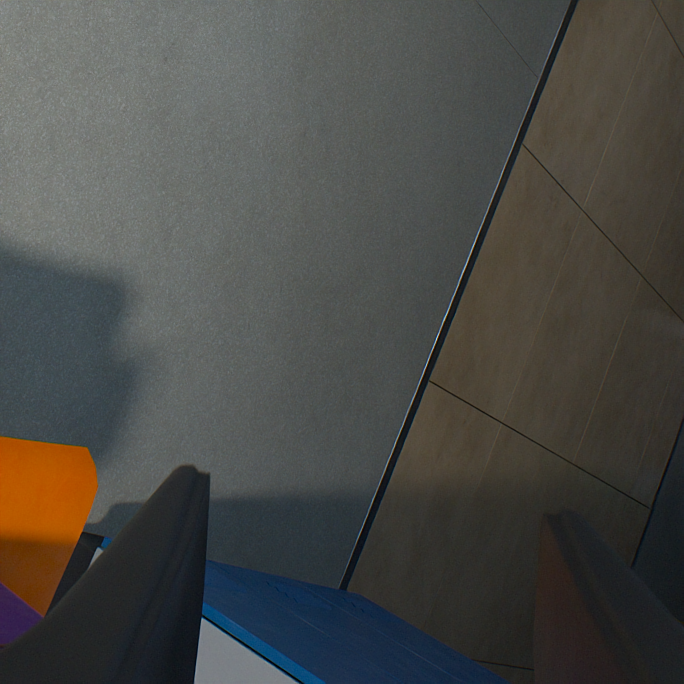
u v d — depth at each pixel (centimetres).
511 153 275.3
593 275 327.4
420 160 245.8
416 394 264.8
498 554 317.9
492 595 320.5
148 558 8.0
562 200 302.2
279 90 205.7
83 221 176.8
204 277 200.8
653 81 331.1
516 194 282.0
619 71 312.3
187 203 193.6
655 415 391.2
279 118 207.3
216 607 165.0
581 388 337.9
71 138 171.6
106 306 184.3
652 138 339.3
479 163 265.2
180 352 200.1
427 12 236.2
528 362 306.9
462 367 279.5
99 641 6.9
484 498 303.8
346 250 231.9
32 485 112.8
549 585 8.9
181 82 186.6
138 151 182.5
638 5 312.7
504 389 299.4
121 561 7.9
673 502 425.7
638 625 7.4
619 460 374.0
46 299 174.4
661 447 402.7
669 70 338.3
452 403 279.4
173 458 204.6
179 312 197.8
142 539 8.3
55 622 7.1
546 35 276.8
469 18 248.9
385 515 266.0
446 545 292.8
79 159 173.6
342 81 219.2
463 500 294.8
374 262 240.5
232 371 212.2
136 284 188.4
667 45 333.4
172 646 7.9
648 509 406.0
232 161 200.1
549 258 303.5
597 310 334.8
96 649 6.8
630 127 325.6
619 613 7.6
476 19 251.1
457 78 250.3
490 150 267.8
